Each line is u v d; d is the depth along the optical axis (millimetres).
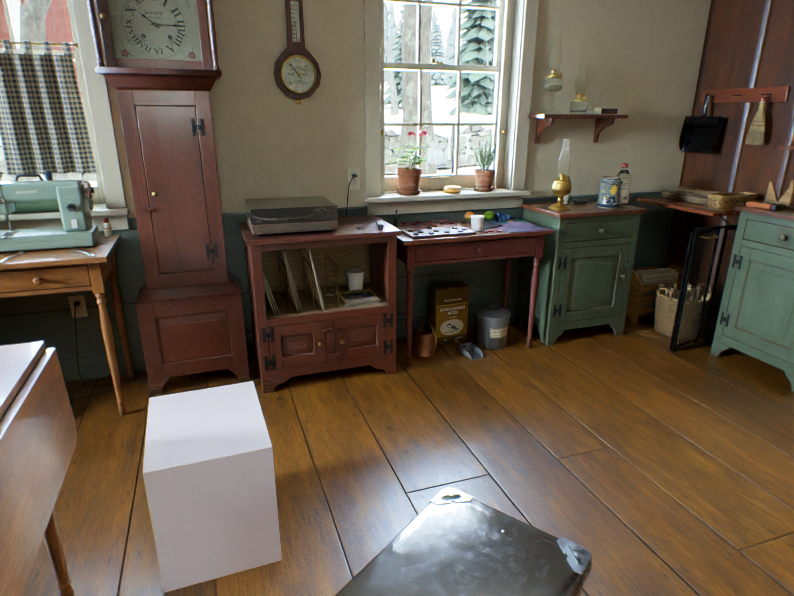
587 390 2760
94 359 2831
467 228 2951
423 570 1228
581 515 1900
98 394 2695
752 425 2455
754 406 2616
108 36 2205
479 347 3262
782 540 1792
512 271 3521
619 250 3235
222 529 1591
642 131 3513
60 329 2738
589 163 3457
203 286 2647
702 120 3420
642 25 3273
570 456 2227
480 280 3463
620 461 2197
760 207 2841
